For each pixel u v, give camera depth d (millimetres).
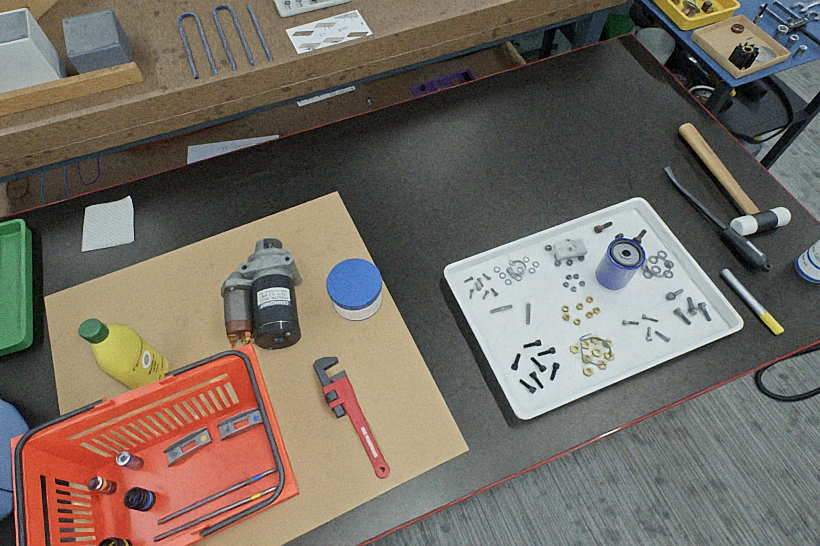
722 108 1631
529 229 1134
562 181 1199
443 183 1200
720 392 1763
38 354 1003
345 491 871
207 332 1017
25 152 1116
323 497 867
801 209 1150
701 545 1540
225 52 1283
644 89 1344
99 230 1138
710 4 1393
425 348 999
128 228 1142
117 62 1199
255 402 942
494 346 995
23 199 1647
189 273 1084
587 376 962
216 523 701
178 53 1283
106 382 970
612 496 1606
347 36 1308
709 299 1039
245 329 958
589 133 1272
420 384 960
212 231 1141
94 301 1054
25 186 1673
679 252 1076
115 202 1179
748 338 1002
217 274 1082
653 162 1223
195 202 1181
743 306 1036
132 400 797
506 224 1141
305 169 1226
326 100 1855
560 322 1019
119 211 1165
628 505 1593
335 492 870
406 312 1038
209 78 1149
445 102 1331
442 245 1116
